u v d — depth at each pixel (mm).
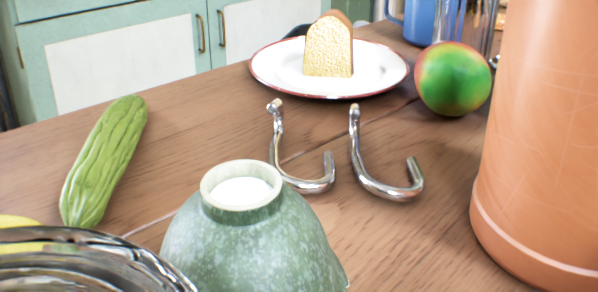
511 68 268
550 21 235
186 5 1482
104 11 1322
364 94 481
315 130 453
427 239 322
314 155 415
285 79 548
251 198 225
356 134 425
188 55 1540
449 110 446
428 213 346
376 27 735
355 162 382
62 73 1297
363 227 333
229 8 1587
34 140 437
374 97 517
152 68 1471
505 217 286
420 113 484
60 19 1252
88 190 318
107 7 1336
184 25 1498
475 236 324
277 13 1727
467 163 404
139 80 1455
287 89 498
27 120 1429
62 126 460
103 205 328
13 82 1471
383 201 359
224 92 528
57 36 1260
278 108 404
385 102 506
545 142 252
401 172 392
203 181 226
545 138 251
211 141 436
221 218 212
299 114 482
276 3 1710
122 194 366
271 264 207
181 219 227
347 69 547
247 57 1700
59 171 393
